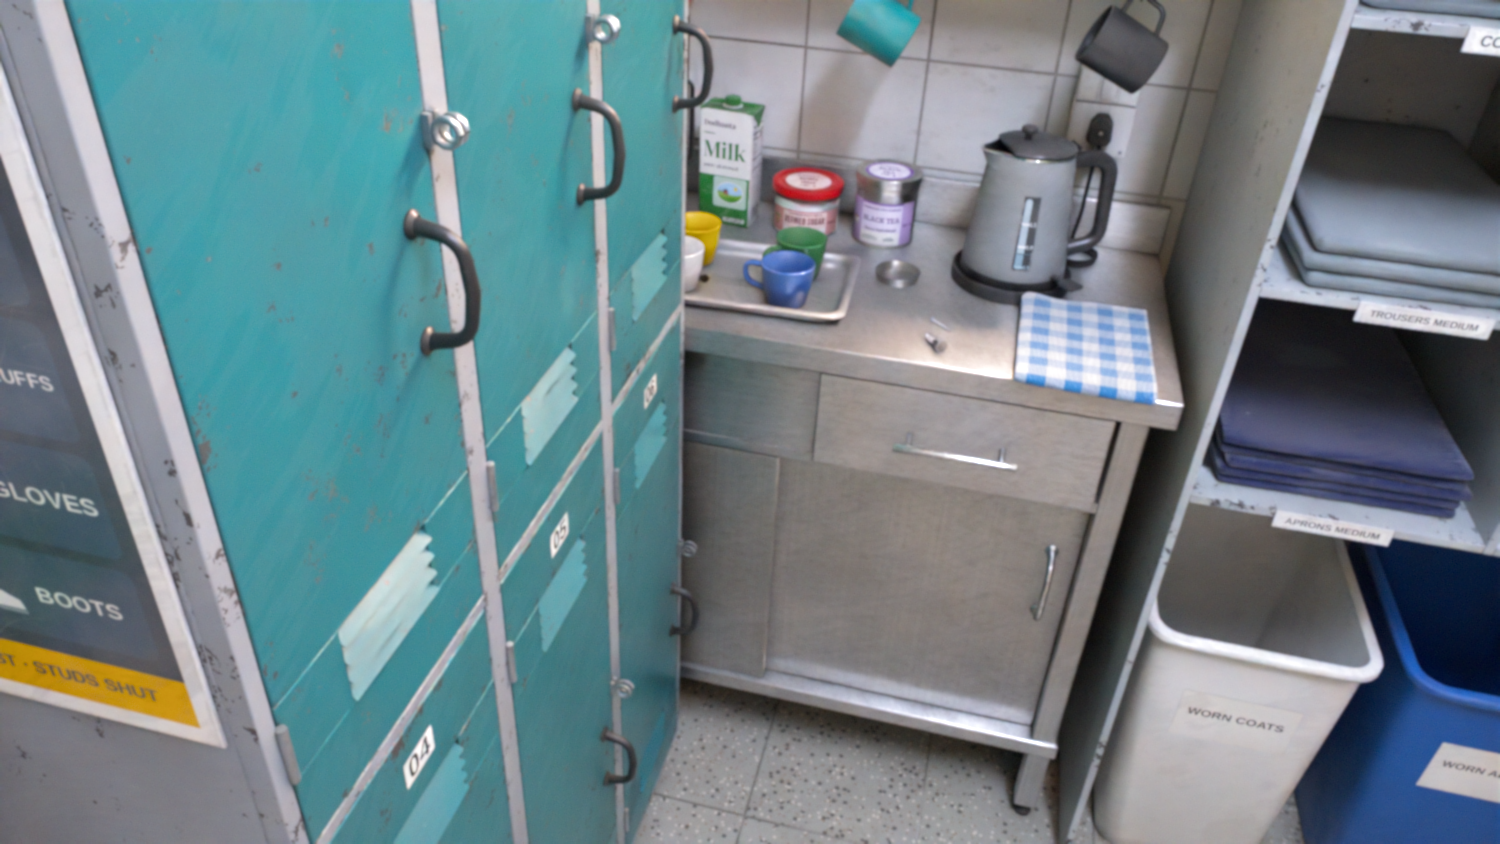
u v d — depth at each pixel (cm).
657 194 126.4
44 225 47.7
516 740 111.3
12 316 51.2
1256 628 202.4
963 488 157.7
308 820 73.4
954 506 163.2
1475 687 193.2
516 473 98.9
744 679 190.0
